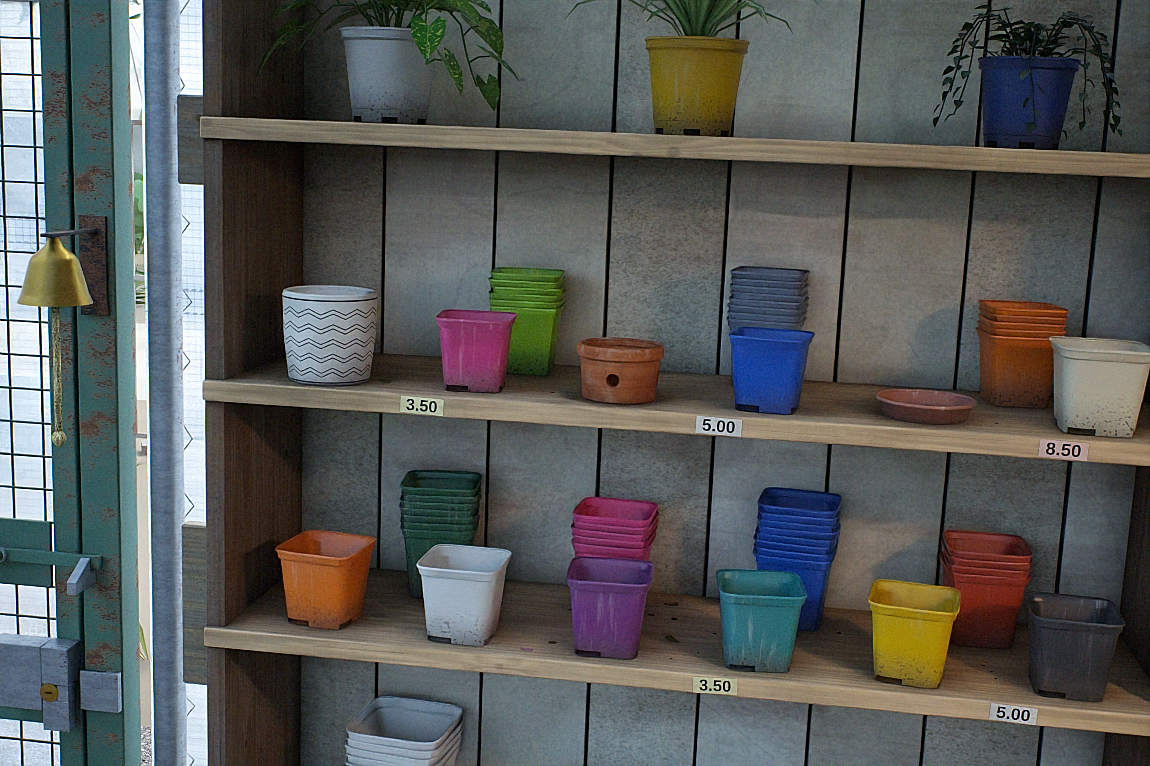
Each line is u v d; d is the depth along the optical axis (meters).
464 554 1.704
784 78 1.726
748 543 1.833
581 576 1.678
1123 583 1.761
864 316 1.759
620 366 1.549
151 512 2.018
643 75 1.752
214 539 1.645
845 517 1.806
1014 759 1.832
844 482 1.799
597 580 1.679
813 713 1.858
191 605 1.995
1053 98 1.514
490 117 1.788
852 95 1.717
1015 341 1.619
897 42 1.697
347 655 1.637
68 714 2.045
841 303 1.778
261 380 1.620
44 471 2.054
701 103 1.554
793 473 1.808
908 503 1.791
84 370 1.979
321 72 1.813
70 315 1.979
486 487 1.880
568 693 1.905
